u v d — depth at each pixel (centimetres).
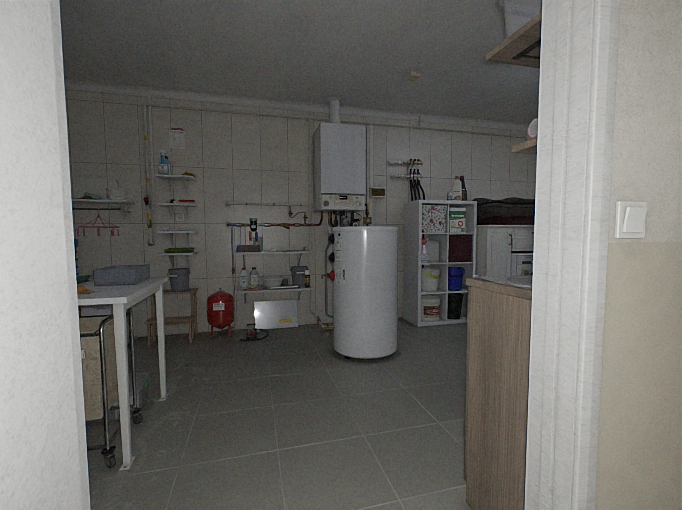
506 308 109.8
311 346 322.3
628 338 77.0
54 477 43.3
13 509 36.3
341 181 352.2
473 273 402.7
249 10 222.8
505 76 317.8
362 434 179.7
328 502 134.0
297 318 392.2
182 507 131.9
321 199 350.4
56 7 54.1
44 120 42.8
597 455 76.9
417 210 381.9
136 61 287.1
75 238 334.7
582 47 70.4
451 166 437.9
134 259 349.5
